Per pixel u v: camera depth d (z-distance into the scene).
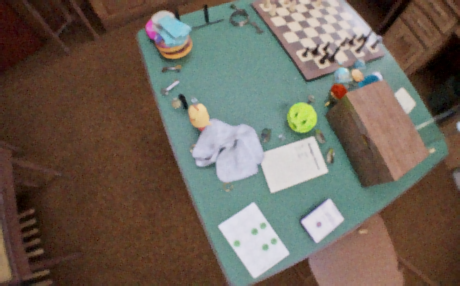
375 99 0.454
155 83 0.595
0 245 0.556
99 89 1.392
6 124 1.301
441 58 1.443
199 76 0.603
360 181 0.517
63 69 1.452
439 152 0.549
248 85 0.597
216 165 0.527
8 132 1.281
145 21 1.596
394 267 0.666
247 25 0.671
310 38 0.644
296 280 1.053
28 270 0.628
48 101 1.363
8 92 1.394
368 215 0.492
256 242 0.472
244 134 0.550
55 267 1.019
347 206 0.500
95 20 1.619
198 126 0.513
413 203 1.182
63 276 1.007
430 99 1.391
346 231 0.483
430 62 1.436
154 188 1.198
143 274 1.047
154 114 1.336
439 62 1.475
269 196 0.507
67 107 1.348
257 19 0.681
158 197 1.183
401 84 0.622
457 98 1.136
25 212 1.052
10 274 0.534
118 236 1.106
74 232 1.097
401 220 1.149
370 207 0.498
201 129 0.543
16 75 1.448
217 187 0.511
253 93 0.589
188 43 0.602
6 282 0.534
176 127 0.555
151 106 1.353
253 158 0.515
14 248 0.611
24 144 1.255
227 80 0.600
